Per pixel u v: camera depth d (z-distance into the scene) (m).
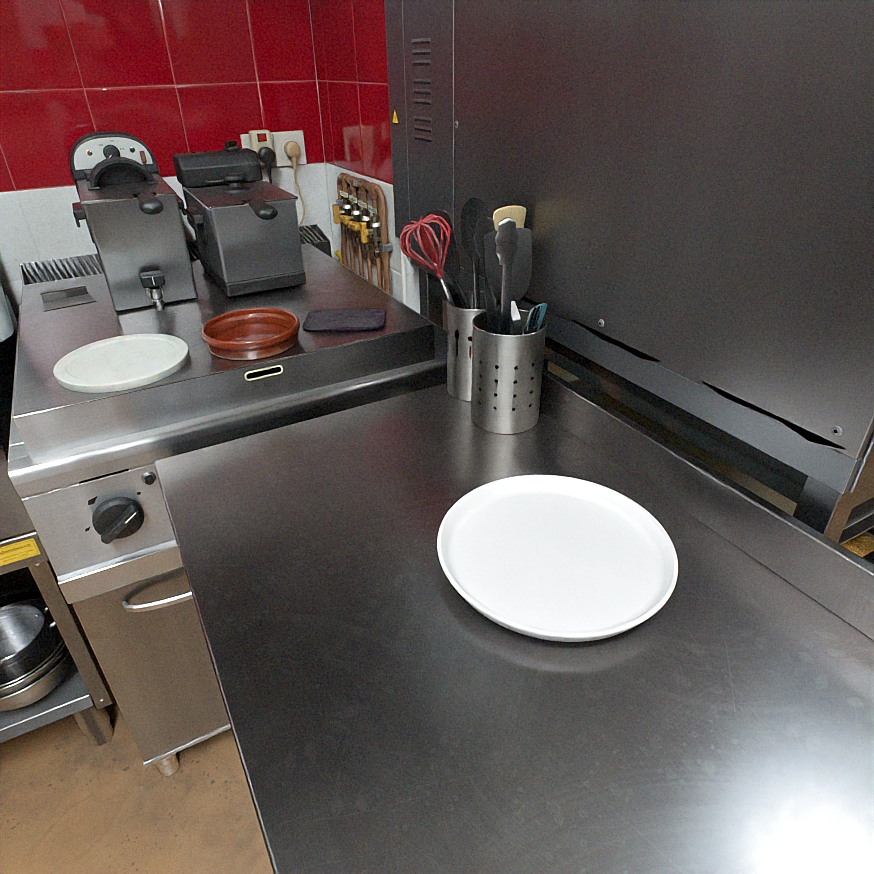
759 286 0.653
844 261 0.572
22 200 1.441
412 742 0.532
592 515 0.776
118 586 1.039
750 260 0.654
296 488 0.850
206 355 1.032
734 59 0.612
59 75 1.372
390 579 0.698
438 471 0.879
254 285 1.275
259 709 0.561
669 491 0.807
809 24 0.545
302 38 1.568
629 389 0.894
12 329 1.142
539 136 0.890
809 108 0.564
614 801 0.487
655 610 0.619
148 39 1.419
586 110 0.799
